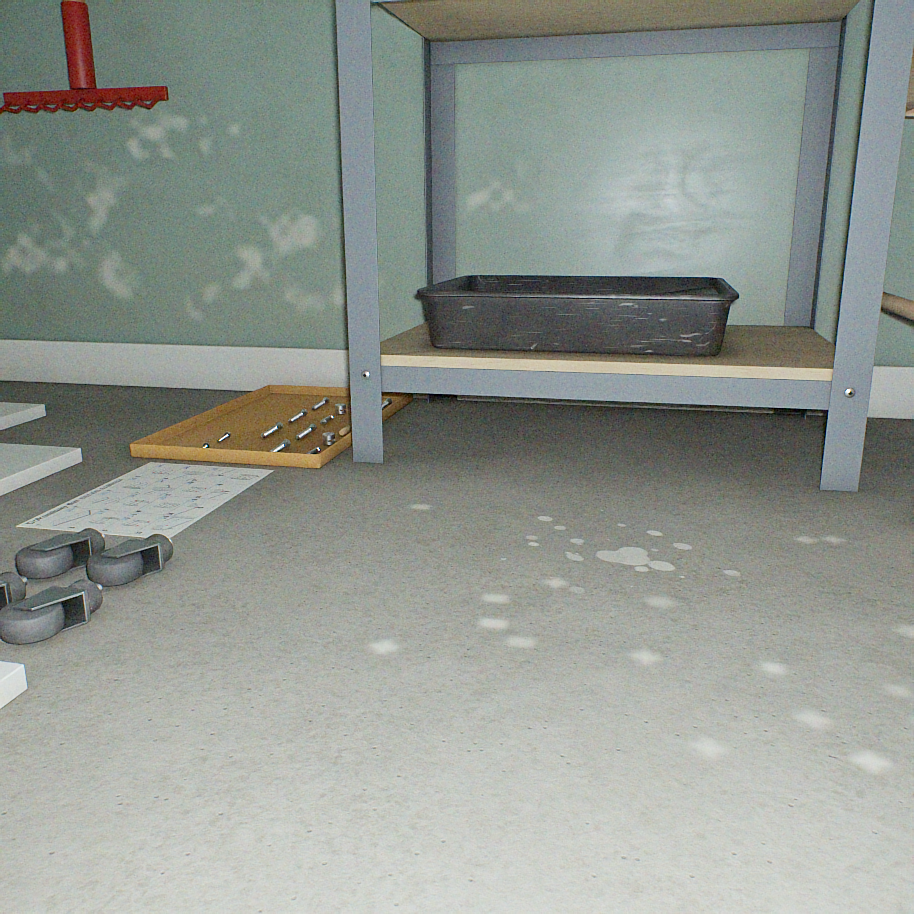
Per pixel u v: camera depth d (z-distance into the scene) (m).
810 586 0.623
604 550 0.693
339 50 0.838
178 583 0.633
